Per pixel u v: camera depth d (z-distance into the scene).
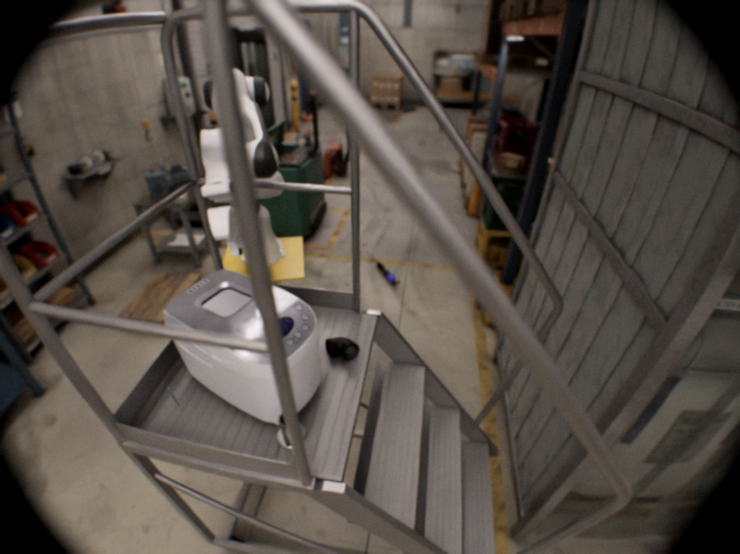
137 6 3.142
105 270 3.200
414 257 3.446
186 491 0.998
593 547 1.444
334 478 0.810
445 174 5.363
